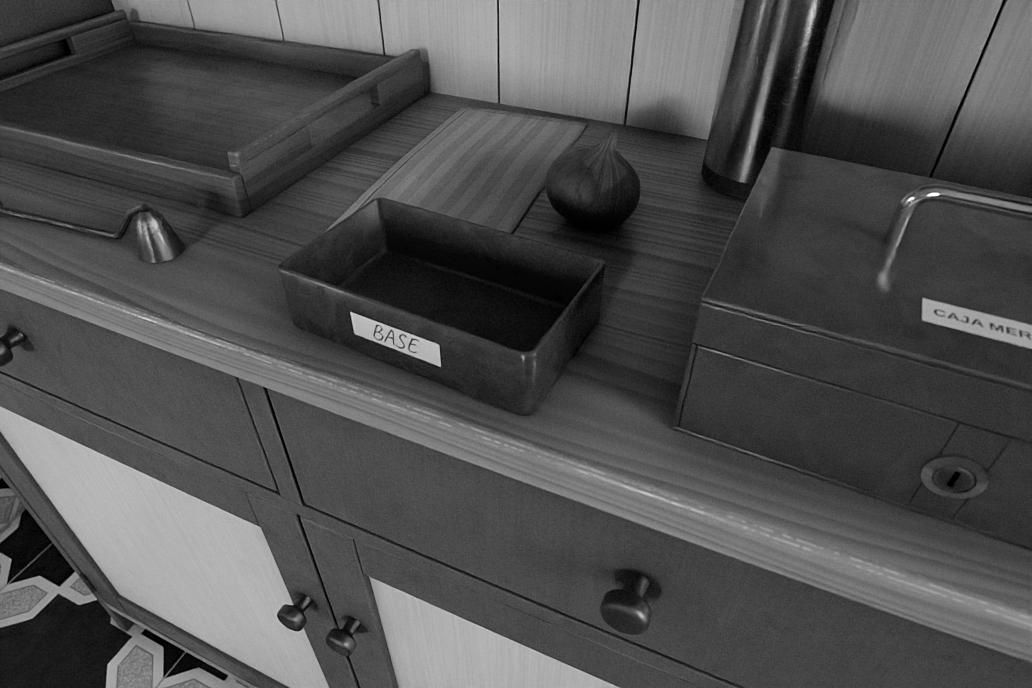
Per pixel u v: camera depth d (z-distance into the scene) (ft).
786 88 1.588
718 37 1.907
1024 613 0.898
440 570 1.675
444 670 2.151
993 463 0.916
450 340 1.150
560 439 1.141
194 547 2.475
